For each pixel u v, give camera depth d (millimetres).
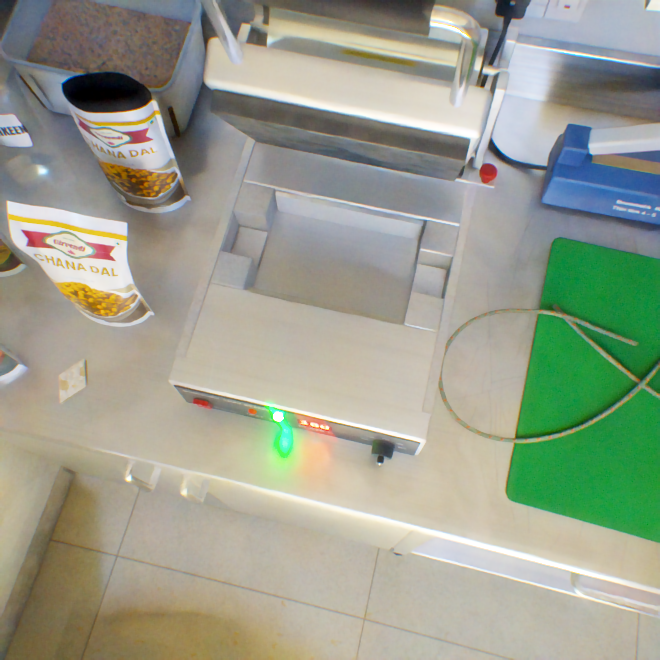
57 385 896
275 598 1632
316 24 766
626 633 1603
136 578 1650
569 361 896
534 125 1025
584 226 968
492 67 784
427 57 757
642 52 937
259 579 1646
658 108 1001
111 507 1706
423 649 1593
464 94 588
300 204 887
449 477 852
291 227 910
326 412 778
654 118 1020
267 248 900
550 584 1488
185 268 951
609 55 941
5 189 995
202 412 882
